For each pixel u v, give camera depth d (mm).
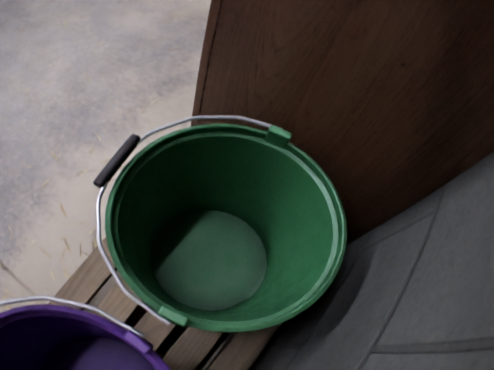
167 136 483
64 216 783
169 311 369
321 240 513
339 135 516
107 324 361
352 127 488
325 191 510
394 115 427
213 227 717
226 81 552
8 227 737
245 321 411
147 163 485
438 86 353
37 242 740
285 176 563
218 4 428
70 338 543
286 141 509
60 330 466
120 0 1172
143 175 495
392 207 579
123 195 454
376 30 342
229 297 660
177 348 600
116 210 441
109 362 556
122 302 619
